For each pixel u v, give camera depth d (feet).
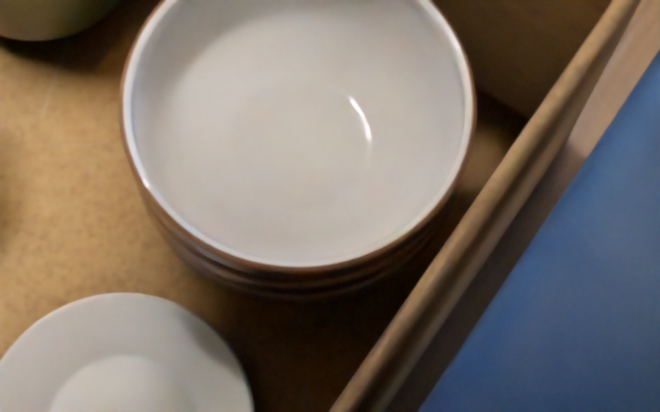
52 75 1.446
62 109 1.432
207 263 1.167
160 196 1.137
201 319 1.289
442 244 1.387
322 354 1.344
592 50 1.028
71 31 1.394
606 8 1.147
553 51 1.272
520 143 1.000
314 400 1.328
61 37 1.401
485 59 1.378
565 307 0.867
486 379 0.853
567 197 0.919
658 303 0.869
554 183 1.431
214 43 1.277
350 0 1.269
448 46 1.200
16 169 1.407
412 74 1.269
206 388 1.295
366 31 1.284
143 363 1.317
